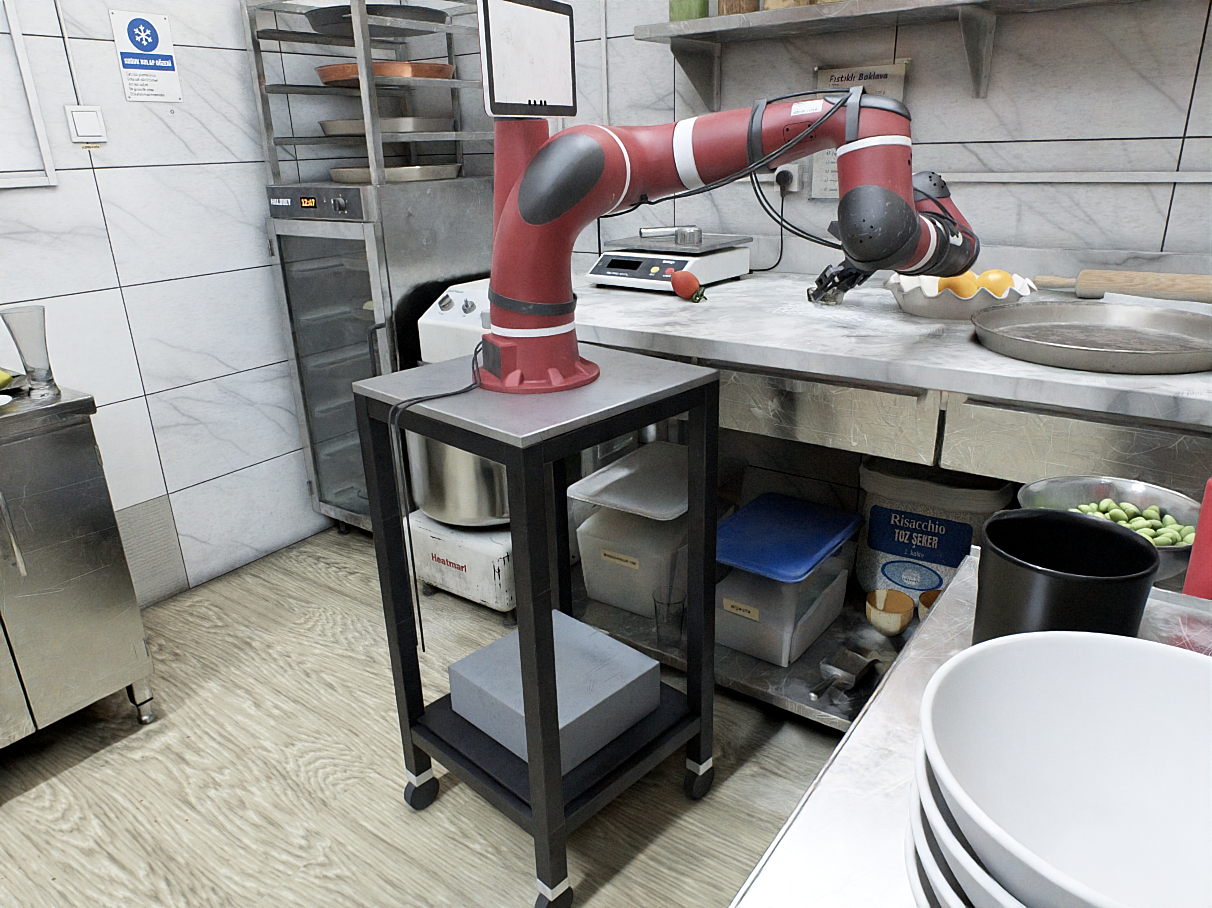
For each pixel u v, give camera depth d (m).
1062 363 1.262
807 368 1.436
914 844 0.317
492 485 2.163
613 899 1.469
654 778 1.745
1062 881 0.230
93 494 1.724
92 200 2.147
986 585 0.460
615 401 1.241
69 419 1.644
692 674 1.588
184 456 2.469
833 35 2.024
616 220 2.545
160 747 1.881
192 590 2.554
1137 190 1.764
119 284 2.238
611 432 1.234
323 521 2.918
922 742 0.311
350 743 1.875
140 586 2.436
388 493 1.442
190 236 2.366
